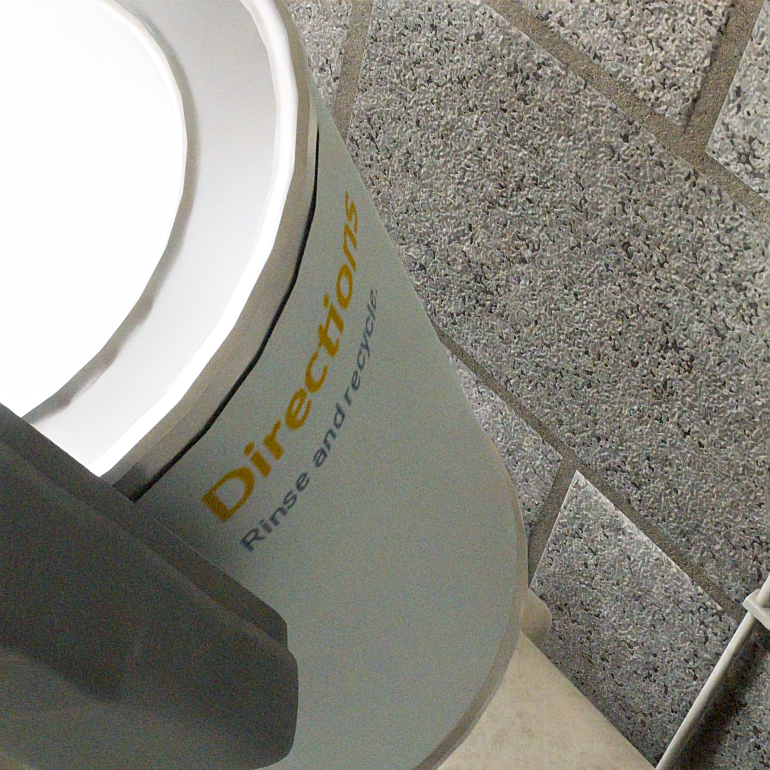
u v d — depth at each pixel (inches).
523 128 32.29
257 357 5.19
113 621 4.16
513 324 35.11
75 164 5.62
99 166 5.59
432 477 7.00
